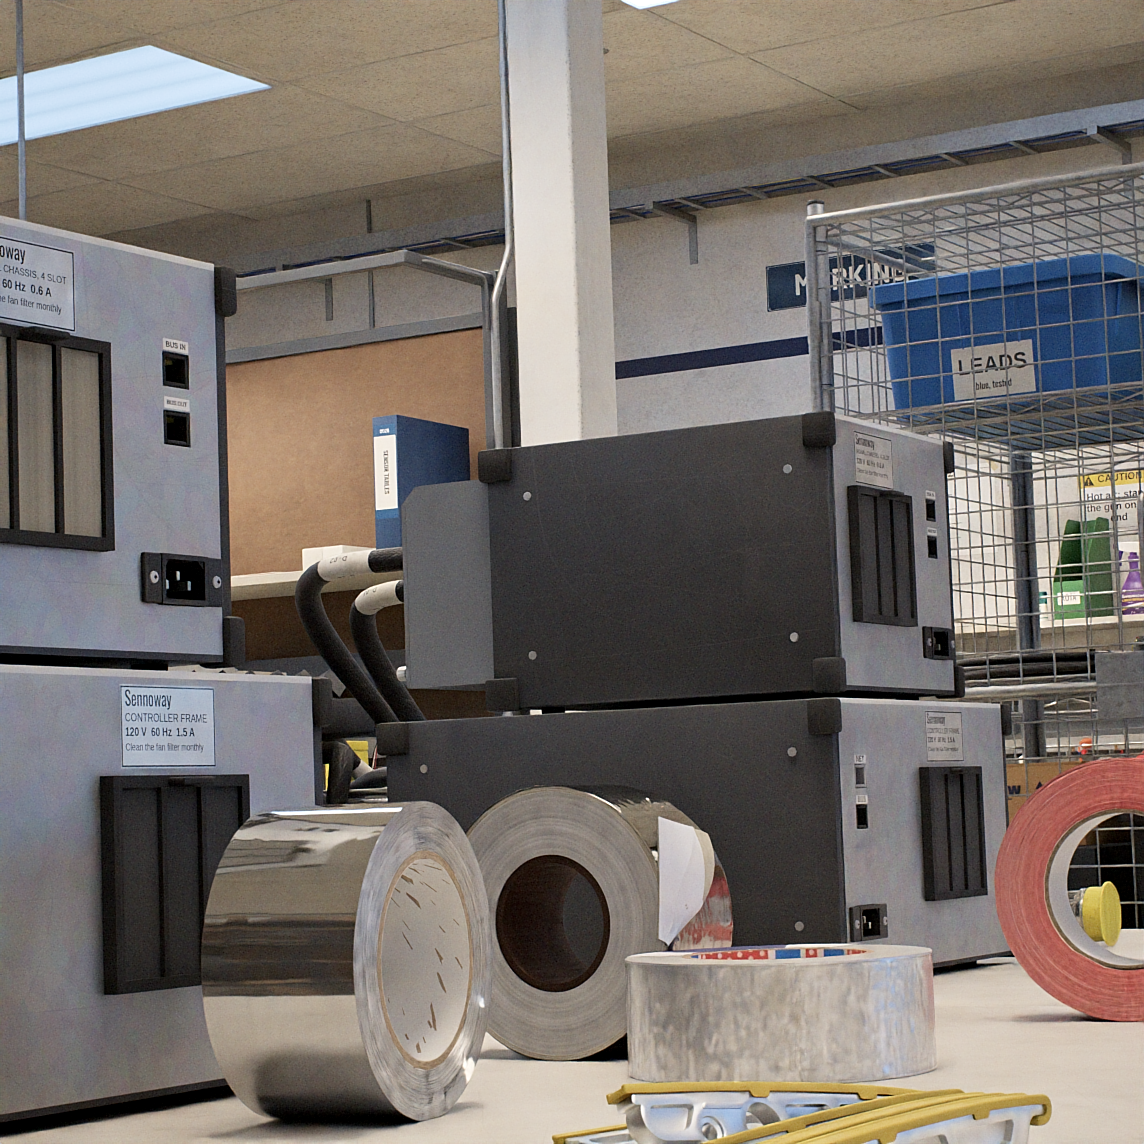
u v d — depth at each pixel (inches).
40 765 40.92
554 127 215.66
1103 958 53.61
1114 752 303.79
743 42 306.10
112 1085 41.75
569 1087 44.11
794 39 305.61
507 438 217.65
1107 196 320.63
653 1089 30.21
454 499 71.89
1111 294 151.70
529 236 216.34
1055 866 54.01
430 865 41.02
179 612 44.79
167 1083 42.85
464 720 69.82
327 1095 39.26
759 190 342.30
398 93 322.61
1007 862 53.95
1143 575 142.76
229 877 39.58
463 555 71.64
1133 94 319.63
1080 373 151.73
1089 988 53.17
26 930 40.39
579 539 69.44
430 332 223.83
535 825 49.42
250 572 232.80
